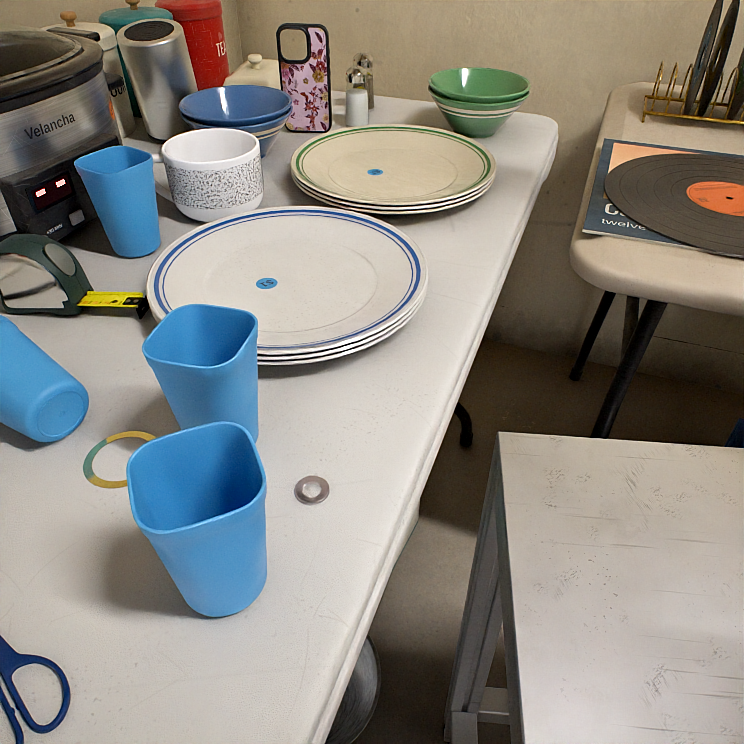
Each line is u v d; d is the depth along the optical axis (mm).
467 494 1350
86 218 675
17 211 606
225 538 299
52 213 634
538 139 943
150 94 856
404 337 558
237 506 366
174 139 723
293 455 448
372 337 513
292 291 586
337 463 443
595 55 1257
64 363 527
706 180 814
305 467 440
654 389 1617
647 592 447
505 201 776
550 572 459
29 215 610
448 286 624
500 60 1324
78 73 631
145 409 484
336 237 660
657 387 1623
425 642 1097
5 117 576
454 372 524
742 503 508
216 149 761
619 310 1582
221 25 1065
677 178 818
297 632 347
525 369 1677
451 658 1076
